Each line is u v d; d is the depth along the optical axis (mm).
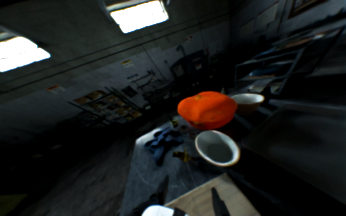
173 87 3171
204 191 130
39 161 2329
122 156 1351
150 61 2484
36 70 1717
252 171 172
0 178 2019
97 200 863
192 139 281
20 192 1634
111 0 1655
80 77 2040
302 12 1823
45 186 1471
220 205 87
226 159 208
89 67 2015
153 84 2882
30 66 1662
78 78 2035
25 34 1470
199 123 265
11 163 1841
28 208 1159
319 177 134
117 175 1048
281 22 2122
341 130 173
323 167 141
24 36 1360
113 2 1677
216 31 2837
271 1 2024
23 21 1405
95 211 776
